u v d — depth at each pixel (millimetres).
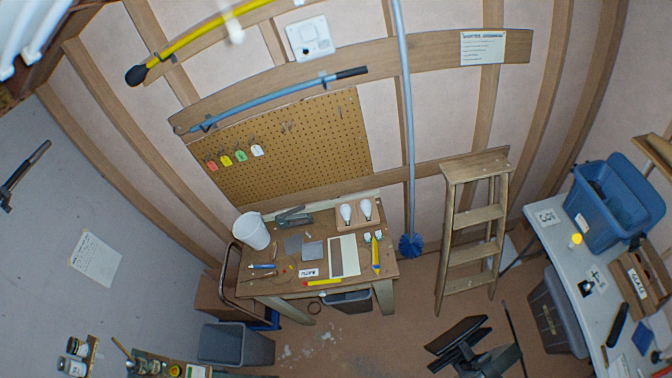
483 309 1319
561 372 800
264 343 1401
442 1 553
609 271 580
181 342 1190
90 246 771
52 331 433
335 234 1050
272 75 669
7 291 283
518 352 811
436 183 1250
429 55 630
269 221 1217
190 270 1512
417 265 1706
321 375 1337
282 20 609
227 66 708
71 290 601
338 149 916
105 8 401
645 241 453
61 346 446
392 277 856
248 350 1186
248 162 931
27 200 451
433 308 1451
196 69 693
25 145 437
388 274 857
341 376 1304
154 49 533
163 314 1137
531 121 914
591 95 670
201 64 682
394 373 1233
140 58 599
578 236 731
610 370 340
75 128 698
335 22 629
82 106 657
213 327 1345
